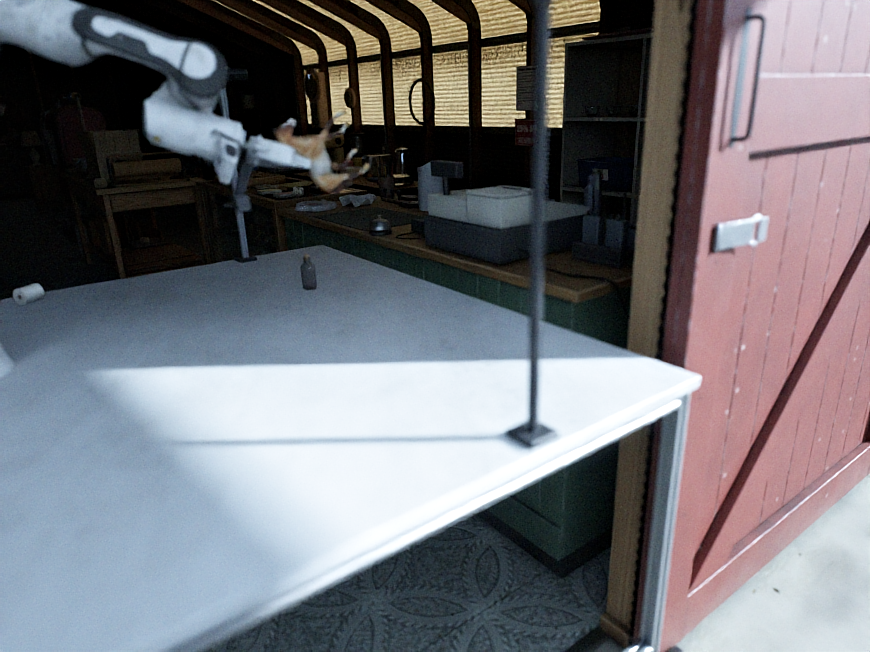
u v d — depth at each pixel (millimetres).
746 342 1451
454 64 4881
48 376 1249
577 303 1550
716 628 1672
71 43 1089
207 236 3852
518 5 3982
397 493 838
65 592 684
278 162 1209
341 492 844
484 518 2125
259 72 7803
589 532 1868
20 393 1176
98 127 6775
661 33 1173
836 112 1362
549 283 1568
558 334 1382
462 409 1060
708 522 1586
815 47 1294
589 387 1125
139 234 5698
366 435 987
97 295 1791
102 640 620
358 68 6001
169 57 1102
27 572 715
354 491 845
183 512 813
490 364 1237
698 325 1237
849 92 1375
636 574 1530
